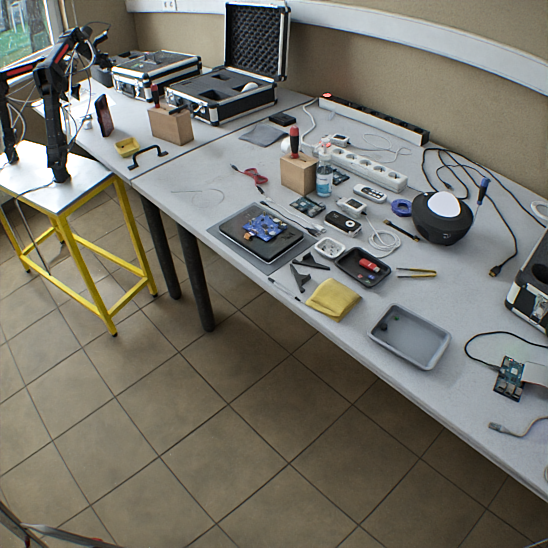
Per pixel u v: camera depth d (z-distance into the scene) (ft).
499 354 2.477
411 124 4.571
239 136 4.787
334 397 5.001
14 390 5.155
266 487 4.230
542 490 1.769
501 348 2.509
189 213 3.730
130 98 6.186
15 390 5.156
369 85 4.935
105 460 4.468
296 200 3.756
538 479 1.822
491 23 3.211
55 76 3.999
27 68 4.525
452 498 3.905
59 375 5.356
